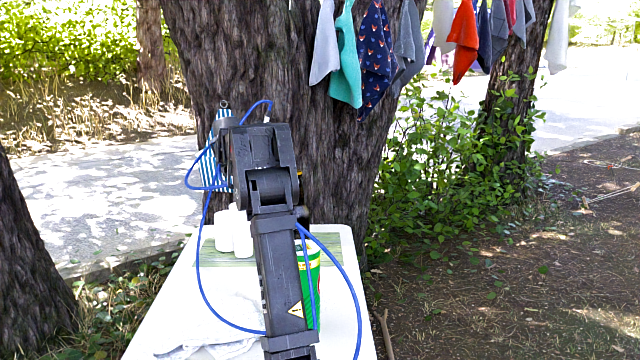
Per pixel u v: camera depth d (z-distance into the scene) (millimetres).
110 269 2583
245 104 1670
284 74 1643
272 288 662
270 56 1610
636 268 2644
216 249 1298
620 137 6006
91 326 1939
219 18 1577
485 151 3496
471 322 2177
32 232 1861
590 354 1942
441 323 2173
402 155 2822
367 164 2331
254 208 676
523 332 2098
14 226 1770
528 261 2743
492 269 2662
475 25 2360
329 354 879
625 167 4665
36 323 1808
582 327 2125
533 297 2375
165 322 973
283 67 1635
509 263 2730
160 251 2699
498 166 3567
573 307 2283
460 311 2265
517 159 3606
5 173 1752
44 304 1859
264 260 669
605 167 4658
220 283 1127
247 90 1646
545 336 2067
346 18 1715
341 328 957
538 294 2395
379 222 3282
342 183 2298
